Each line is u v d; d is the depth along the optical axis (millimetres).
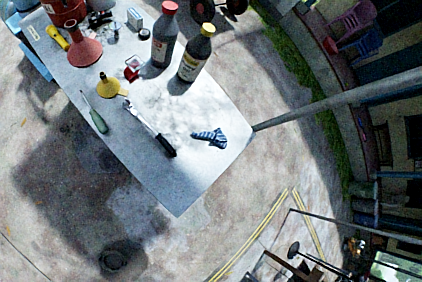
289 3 1383
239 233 1456
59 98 945
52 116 933
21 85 808
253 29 1582
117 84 426
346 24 1412
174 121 502
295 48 1889
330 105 284
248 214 1487
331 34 1840
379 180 2781
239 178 1446
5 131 780
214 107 548
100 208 1066
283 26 1778
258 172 1523
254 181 1506
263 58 1602
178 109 506
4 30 636
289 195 1697
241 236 1465
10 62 734
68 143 987
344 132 2231
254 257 1535
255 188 1511
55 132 948
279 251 1674
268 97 1593
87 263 1011
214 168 547
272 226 1608
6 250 748
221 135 505
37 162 899
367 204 2181
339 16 1518
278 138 1628
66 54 374
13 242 785
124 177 1129
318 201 1959
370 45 1437
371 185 1945
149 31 449
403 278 4796
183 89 511
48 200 928
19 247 804
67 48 362
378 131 2322
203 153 534
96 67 415
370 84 175
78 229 1003
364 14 1109
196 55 355
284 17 1636
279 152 1630
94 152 1055
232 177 1421
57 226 945
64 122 970
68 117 980
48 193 929
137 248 1150
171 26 309
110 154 1095
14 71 764
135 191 1154
